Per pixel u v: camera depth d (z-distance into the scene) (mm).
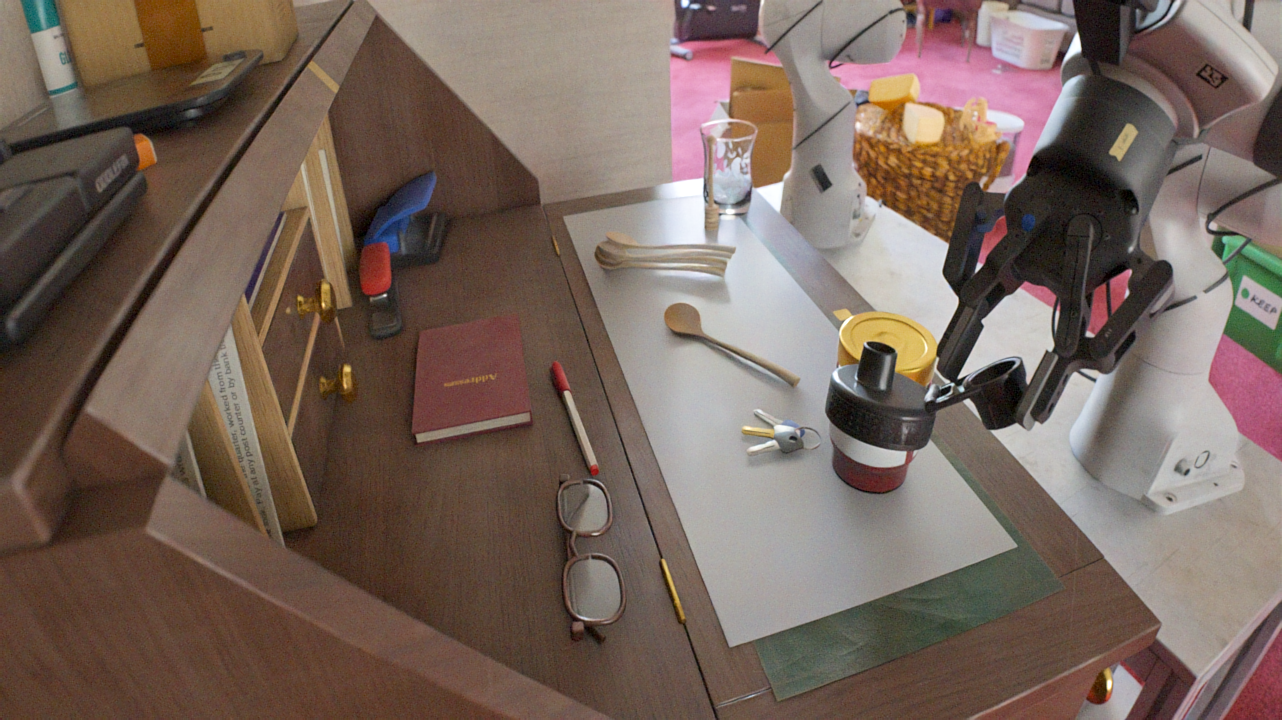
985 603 448
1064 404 872
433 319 779
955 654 421
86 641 174
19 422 166
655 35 1303
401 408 653
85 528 164
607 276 832
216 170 323
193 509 181
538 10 1228
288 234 604
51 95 470
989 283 394
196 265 243
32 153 264
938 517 510
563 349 717
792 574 479
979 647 423
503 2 1206
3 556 156
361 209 955
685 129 3762
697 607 464
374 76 882
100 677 181
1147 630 417
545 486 563
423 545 518
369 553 514
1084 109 356
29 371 187
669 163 1429
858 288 1133
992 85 4345
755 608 459
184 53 503
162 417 187
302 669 199
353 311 804
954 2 4650
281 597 188
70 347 196
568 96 1313
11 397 176
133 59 492
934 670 414
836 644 434
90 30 471
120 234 267
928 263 1190
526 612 468
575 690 420
